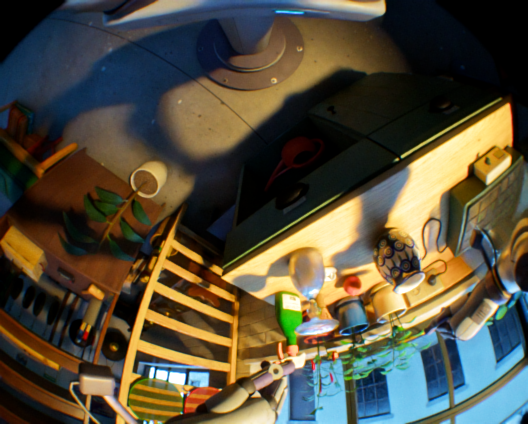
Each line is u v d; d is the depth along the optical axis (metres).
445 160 0.183
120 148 0.896
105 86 0.531
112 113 0.693
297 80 0.642
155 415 0.484
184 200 1.262
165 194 1.215
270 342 0.889
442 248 0.369
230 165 1.065
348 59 0.481
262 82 0.639
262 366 0.231
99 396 1.580
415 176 0.230
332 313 0.677
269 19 0.180
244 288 0.525
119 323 2.509
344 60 0.493
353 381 0.576
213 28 0.377
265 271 0.459
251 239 0.457
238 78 0.622
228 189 1.200
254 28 0.217
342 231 0.350
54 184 0.590
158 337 2.009
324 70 0.570
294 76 0.625
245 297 1.224
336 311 0.588
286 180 1.054
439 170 0.204
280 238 0.388
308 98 0.717
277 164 0.977
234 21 0.174
